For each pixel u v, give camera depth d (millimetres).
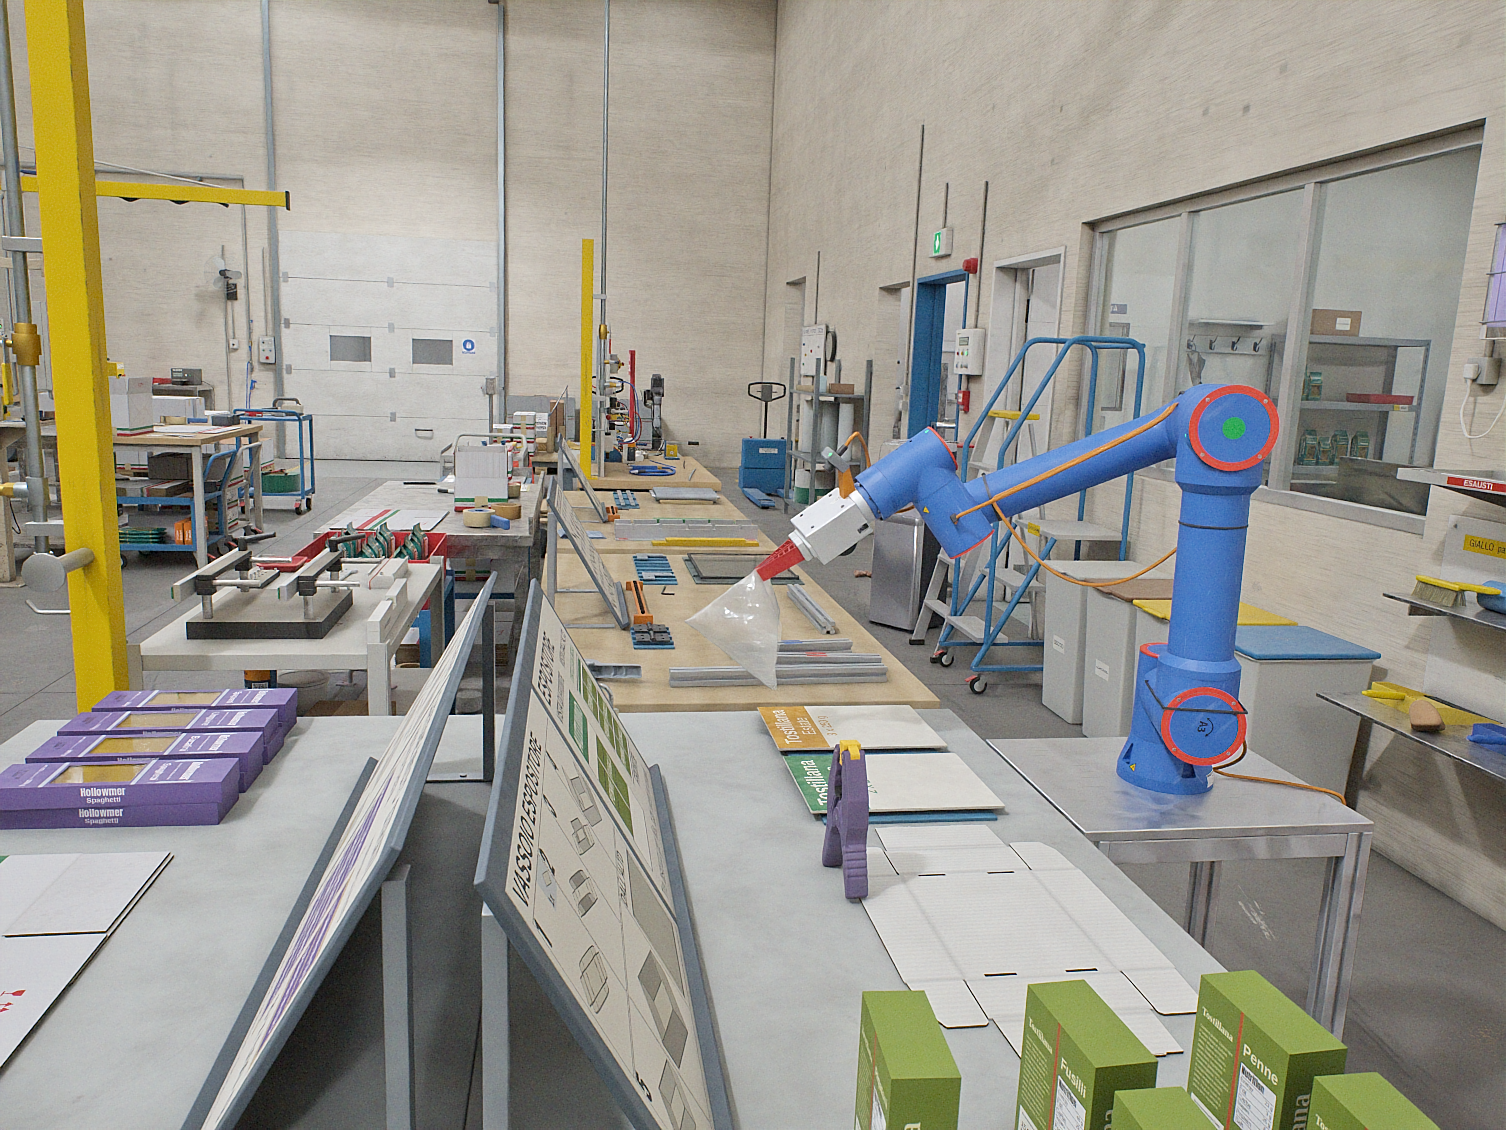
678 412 14823
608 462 5777
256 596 2270
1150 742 1753
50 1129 845
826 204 11229
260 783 1523
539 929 695
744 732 1809
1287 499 4058
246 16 13149
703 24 13965
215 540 7362
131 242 13406
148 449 6794
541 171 13988
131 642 5334
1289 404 4074
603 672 2072
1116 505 5190
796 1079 938
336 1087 905
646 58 13934
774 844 1393
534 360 14405
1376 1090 714
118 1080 903
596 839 997
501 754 852
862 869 1247
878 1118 742
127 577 6773
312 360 13904
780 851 1374
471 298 14064
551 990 667
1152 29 4903
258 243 13629
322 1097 892
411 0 13394
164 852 1291
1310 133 3842
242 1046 913
